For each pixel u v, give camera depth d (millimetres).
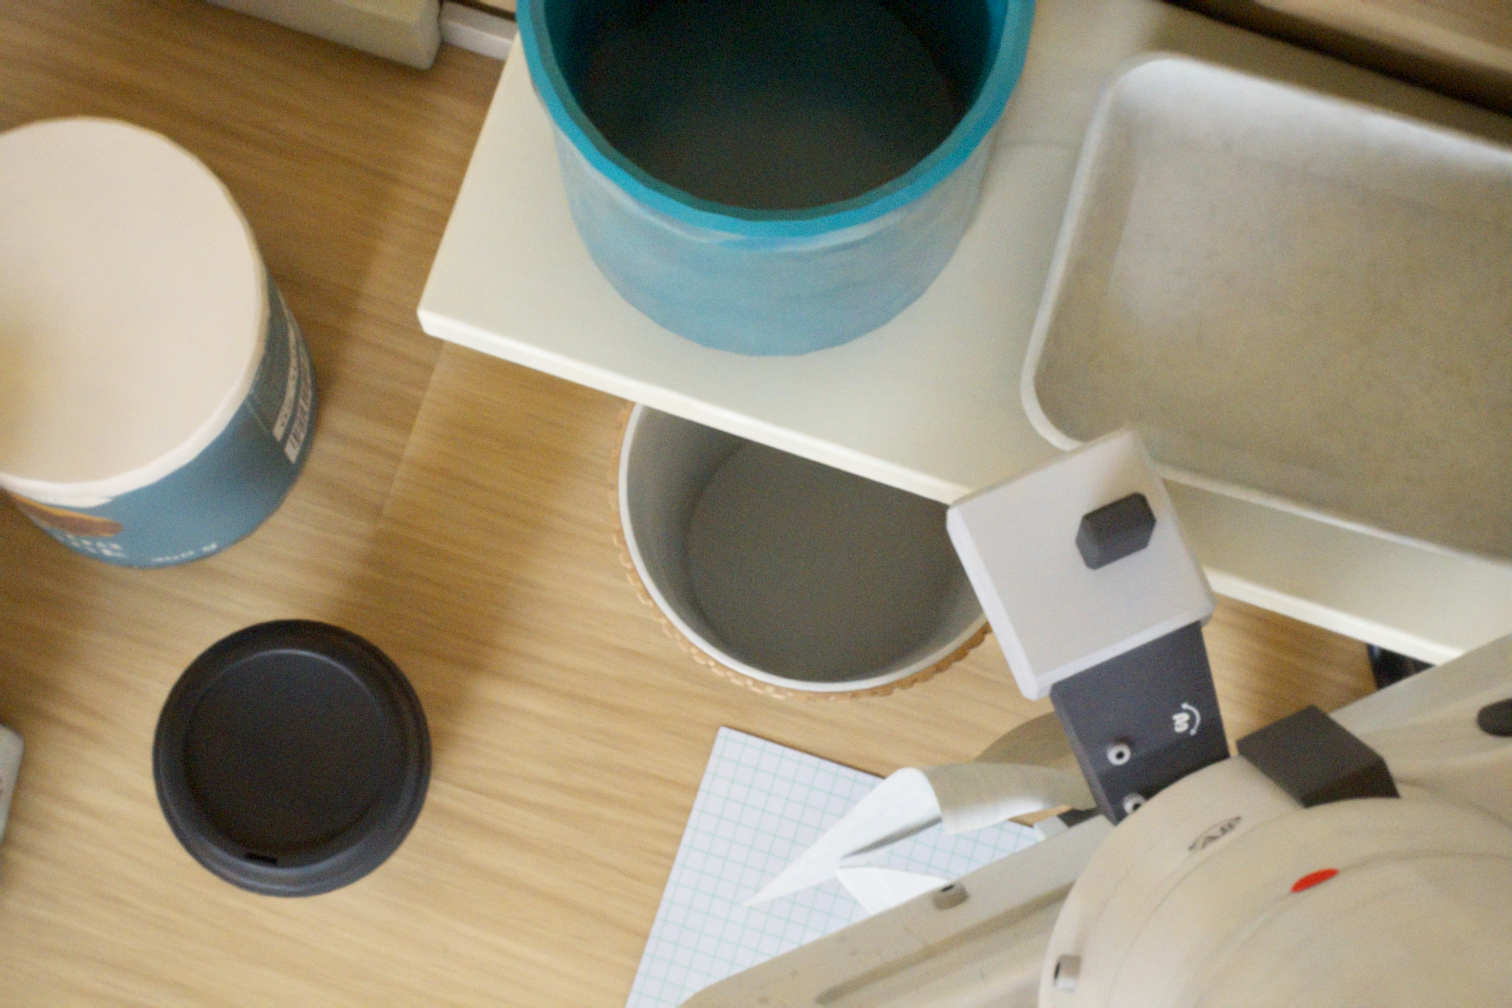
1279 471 817
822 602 1032
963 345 827
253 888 927
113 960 1020
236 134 1054
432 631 1034
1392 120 813
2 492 972
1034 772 792
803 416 825
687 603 994
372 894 1023
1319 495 814
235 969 1020
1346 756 611
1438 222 827
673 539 1006
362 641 935
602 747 1029
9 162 919
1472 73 825
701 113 826
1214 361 822
